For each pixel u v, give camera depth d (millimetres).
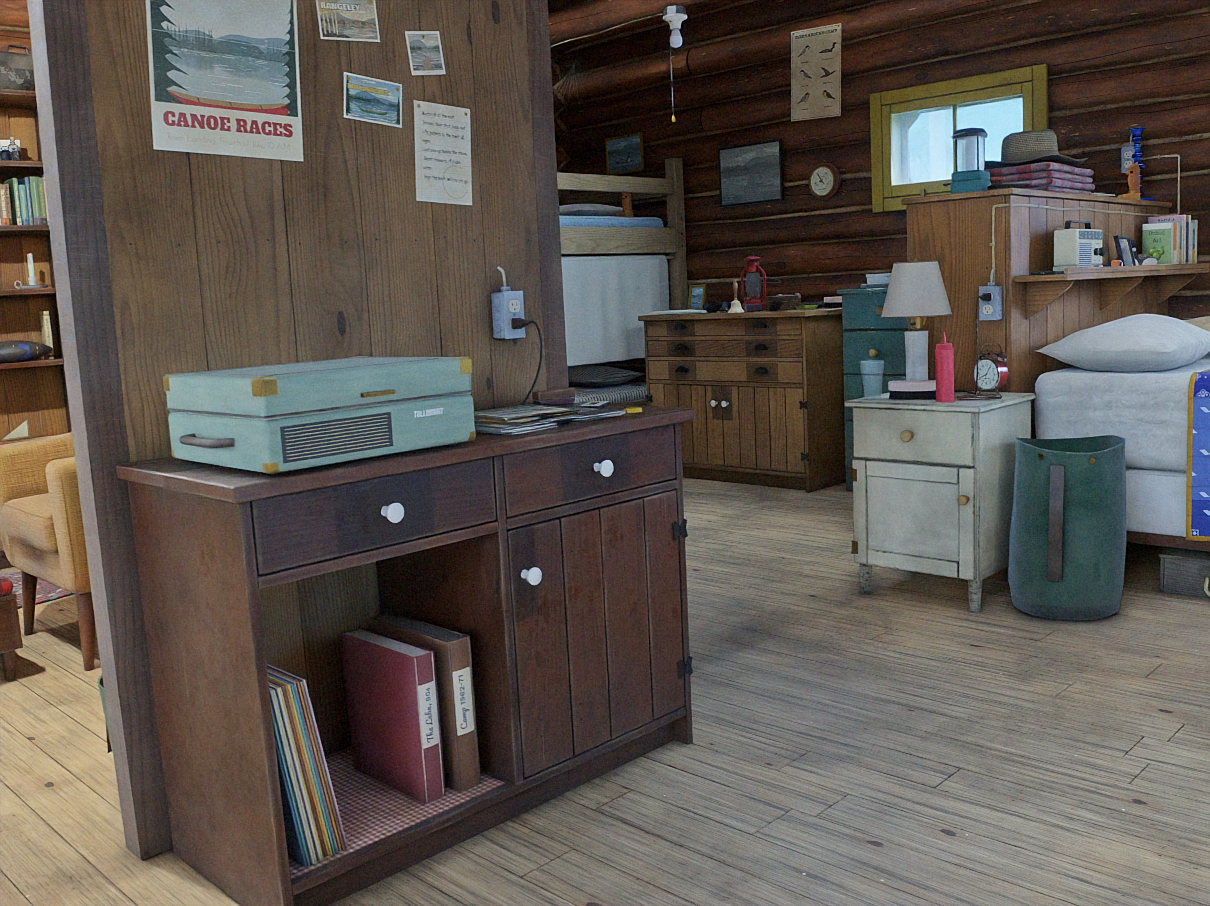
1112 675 2650
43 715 2747
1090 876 1766
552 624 2076
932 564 3260
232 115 2010
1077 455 3001
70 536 2979
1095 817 1960
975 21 4899
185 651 1824
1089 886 1737
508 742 2035
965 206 3443
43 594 3953
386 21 2232
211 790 1832
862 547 3426
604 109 6563
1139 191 4203
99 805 2218
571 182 5566
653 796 2154
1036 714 2444
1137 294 4180
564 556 2087
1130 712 2421
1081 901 1696
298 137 2109
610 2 5271
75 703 2826
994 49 4889
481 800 1980
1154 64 4411
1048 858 1832
